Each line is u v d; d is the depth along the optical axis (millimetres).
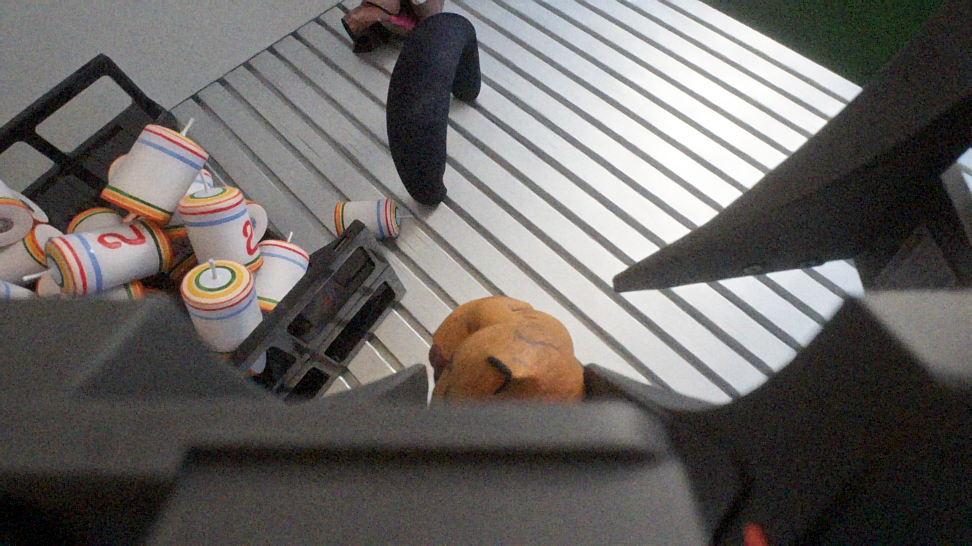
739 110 555
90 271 281
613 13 633
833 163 107
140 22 501
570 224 495
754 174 515
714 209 511
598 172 522
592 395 133
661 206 511
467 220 515
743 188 512
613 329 445
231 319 288
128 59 515
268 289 341
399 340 447
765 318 446
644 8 636
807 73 577
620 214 508
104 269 287
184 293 276
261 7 585
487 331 140
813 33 1653
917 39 91
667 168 523
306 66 608
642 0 643
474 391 128
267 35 615
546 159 543
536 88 579
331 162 540
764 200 121
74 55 476
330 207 514
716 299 455
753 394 54
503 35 638
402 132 412
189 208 296
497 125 571
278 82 598
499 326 142
